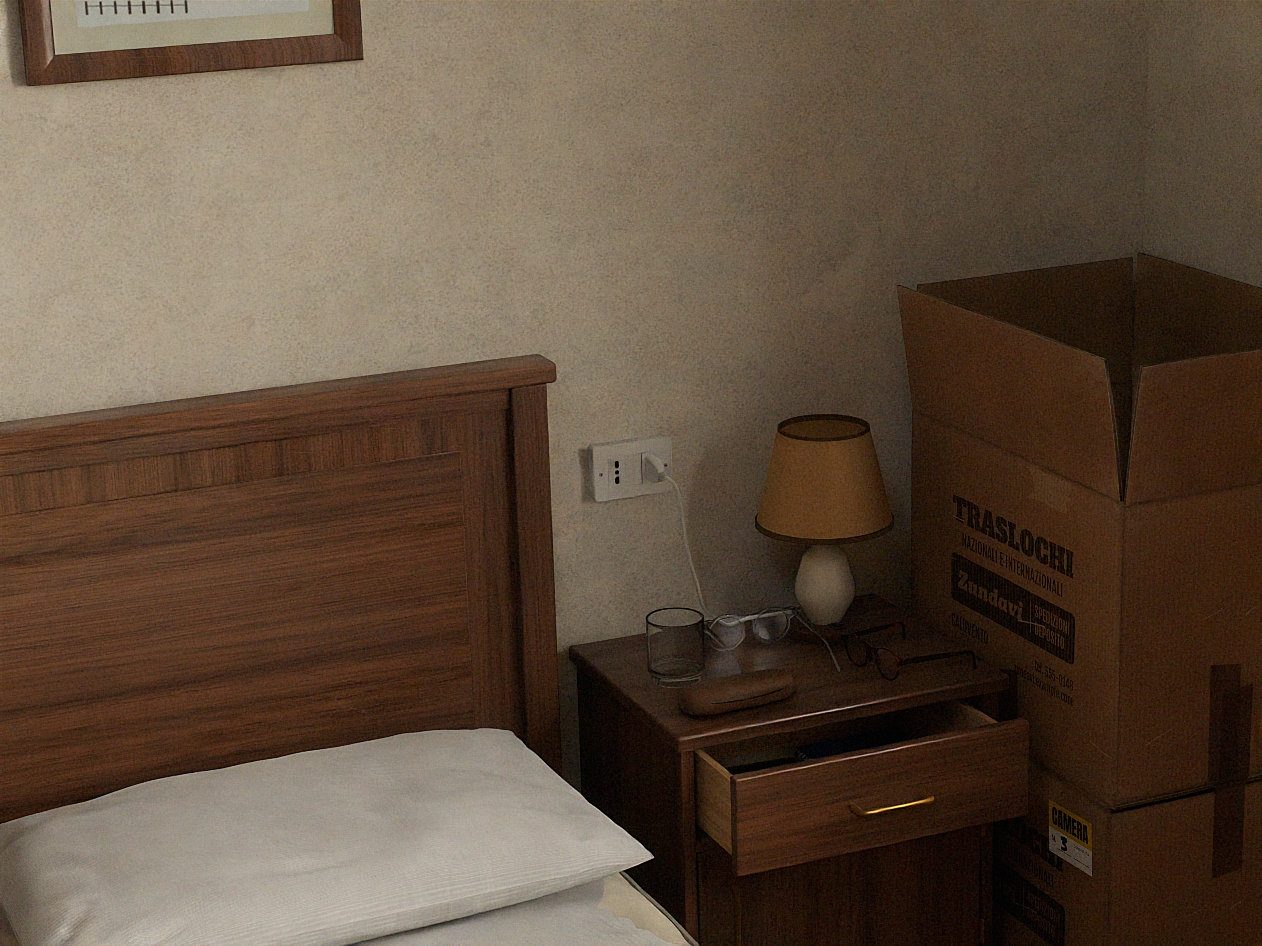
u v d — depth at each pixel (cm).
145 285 318.5
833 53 348.1
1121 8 364.4
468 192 332.3
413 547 332.4
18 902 284.5
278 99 319.2
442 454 330.7
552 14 330.7
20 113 307.2
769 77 345.2
